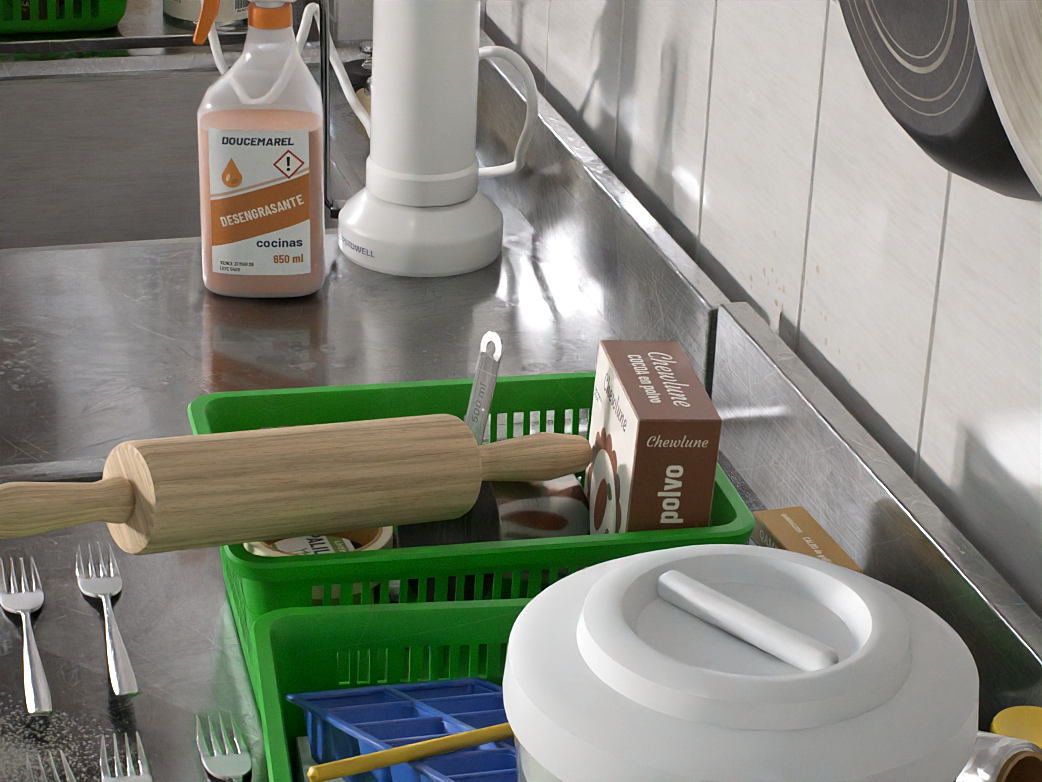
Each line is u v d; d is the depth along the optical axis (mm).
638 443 1466
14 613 1588
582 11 2204
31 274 2109
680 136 1993
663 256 1929
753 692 929
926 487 1610
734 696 928
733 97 1880
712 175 1933
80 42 2652
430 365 1978
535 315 2075
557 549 1449
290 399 1615
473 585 1617
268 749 1248
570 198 2139
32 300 2061
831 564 1017
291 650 1368
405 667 1541
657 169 2050
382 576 1443
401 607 1377
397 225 2132
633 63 2086
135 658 1545
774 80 1801
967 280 1533
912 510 1538
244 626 1501
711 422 1468
